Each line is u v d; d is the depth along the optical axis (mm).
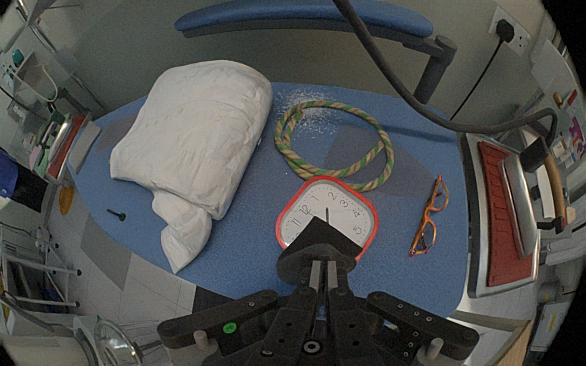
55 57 301
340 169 293
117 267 1209
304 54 479
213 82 257
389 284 219
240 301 81
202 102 251
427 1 213
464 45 253
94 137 439
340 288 85
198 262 270
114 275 1181
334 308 71
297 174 295
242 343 69
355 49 419
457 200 240
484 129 212
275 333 54
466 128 230
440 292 194
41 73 495
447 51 223
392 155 276
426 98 353
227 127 249
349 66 477
